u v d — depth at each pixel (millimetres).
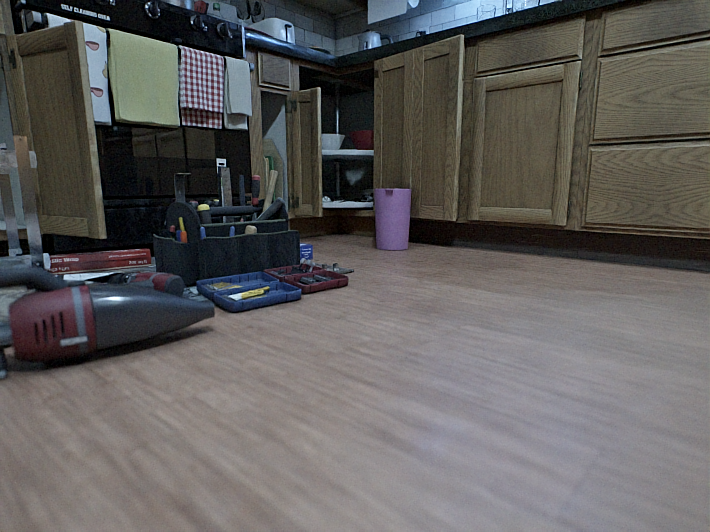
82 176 1289
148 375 703
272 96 2229
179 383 675
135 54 1492
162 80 1563
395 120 2085
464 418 575
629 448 513
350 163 3178
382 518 406
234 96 1766
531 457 495
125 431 547
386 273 1478
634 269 1546
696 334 894
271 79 2033
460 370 721
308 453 501
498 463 484
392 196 1915
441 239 2162
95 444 521
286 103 2143
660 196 1489
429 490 442
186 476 464
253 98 2000
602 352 798
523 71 1719
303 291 1196
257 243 1318
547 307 1081
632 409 600
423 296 1183
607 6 1533
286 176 2243
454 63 1793
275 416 580
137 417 579
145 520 404
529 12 1664
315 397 631
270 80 2030
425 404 611
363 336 878
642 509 419
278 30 2305
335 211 2469
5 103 1466
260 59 1987
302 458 493
